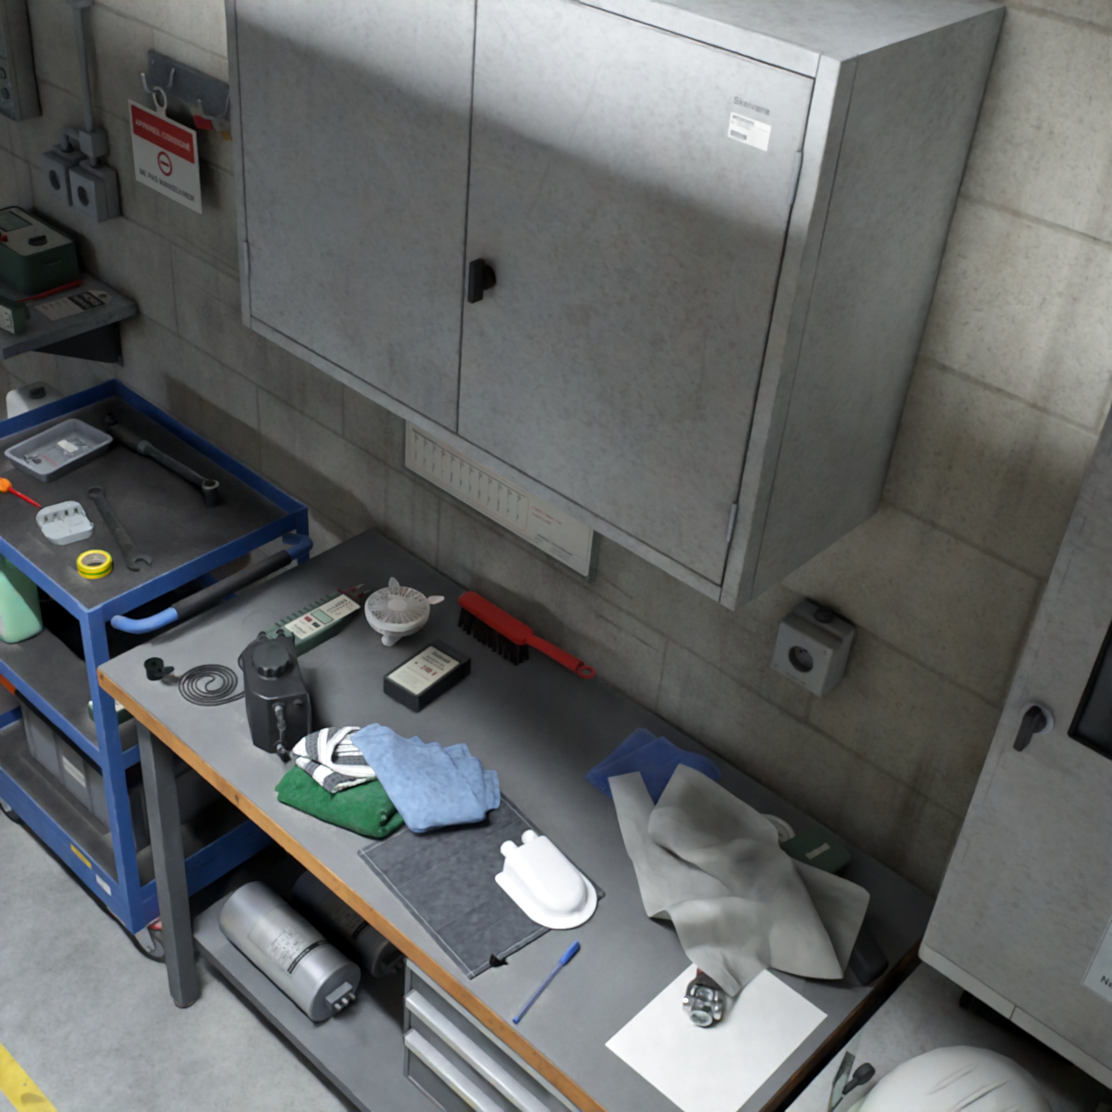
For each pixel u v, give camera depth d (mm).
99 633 2318
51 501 2575
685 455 1582
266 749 2138
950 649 1815
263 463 2814
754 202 1386
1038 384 1586
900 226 1494
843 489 1695
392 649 2351
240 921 2597
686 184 1435
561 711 2256
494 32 1535
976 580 1746
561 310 1629
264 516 2578
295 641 2311
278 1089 2637
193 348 2830
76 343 2956
